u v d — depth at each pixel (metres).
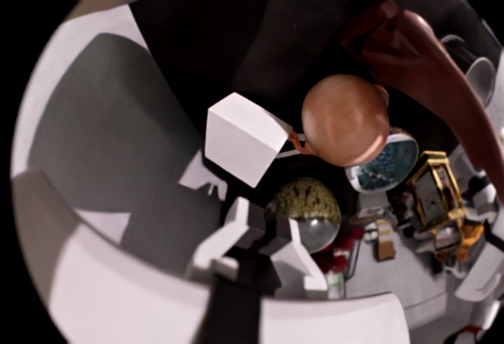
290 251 0.069
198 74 0.121
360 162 0.108
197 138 0.310
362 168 0.233
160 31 0.074
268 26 0.087
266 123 0.135
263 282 0.659
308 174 0.272
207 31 0.086
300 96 0.145
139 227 0.155
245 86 0.136
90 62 0.058
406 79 0.055
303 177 0.281
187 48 0.096
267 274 0.753
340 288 2.368
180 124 0.253
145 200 0.172
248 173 0.163
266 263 0.749
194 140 0.299
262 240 0.077
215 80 0.129
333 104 0.090
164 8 0.056
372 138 0.089
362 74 0.115
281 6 0.071
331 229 0.234
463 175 0.269
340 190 0.324
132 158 0.153
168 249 0.201
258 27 0.087
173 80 0.122
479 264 0.053
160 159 0.206
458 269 0.091
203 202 0.322
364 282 2.337
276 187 0.293
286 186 0.270
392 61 0.053
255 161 0.144
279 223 0.076
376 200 0.315
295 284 0.057
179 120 0.249
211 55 0.106
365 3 0.056
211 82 0.130
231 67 0.118
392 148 0.191
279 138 0.132
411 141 0.154
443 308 1.118
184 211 0.256
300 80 0.130
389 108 0.142
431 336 0.669
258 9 0.074
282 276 0.071
